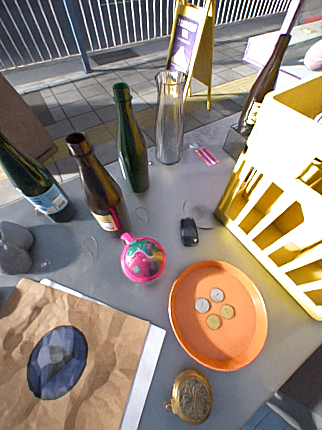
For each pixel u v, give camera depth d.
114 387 0.267
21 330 0.304
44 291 0.335
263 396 0.264
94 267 0.363
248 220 0.412
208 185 0.475
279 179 0.240
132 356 0.286
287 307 0.325
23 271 0.347
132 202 0.447
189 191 0.464
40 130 1.433
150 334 0.302
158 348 0.293
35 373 0.275
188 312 0.317
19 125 1.284
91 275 0.355
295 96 0.237
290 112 0.190
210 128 0.605
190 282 0.344
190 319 0.312
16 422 0.248
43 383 0.269
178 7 1.451
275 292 0.338
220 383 0.272
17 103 1.225
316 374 0.396
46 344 0.294
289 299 0.332
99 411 0.254
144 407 0.258
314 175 0.366
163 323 0.312
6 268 0.327
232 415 0.254
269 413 0.530
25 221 0.419
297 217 0.346
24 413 0.253
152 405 0.259
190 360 0.286
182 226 0.396
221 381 0.273
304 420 0.376
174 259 0.371
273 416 0.509
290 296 0.334
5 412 0.253
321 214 0.215
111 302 0.330
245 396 0.264
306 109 0.289
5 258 0.329
